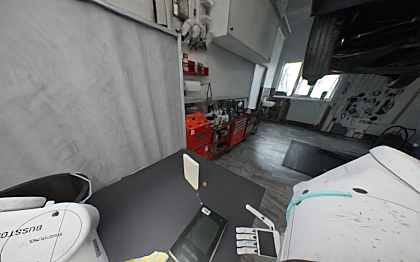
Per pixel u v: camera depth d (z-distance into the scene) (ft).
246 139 10.912
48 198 1.566
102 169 2.332
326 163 7.762
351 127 12.859
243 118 8.707
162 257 1.454
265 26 7.151
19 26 1.255
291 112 15.714
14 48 1.269
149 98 2.602
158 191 2.381
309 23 12.439
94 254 0.582
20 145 1.493
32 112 1.474
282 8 10.763
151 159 3.160
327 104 13.514
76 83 1.700
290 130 13.865
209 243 1.528
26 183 1.412
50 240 0.476
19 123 1.429
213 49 5.881
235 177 2.851
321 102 13.501
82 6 1.530
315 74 3.549
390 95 10.408
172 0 3.449
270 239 1.344
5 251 0.415
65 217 0.522
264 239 1.356
